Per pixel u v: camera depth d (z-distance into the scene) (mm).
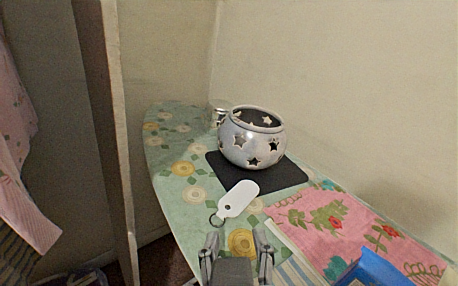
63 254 819
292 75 535
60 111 559
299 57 510
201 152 443
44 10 446
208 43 733
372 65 396
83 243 853
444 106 333
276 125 439
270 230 302
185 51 695
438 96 336
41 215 182
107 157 497
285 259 267
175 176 364
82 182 708
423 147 362
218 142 397
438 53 327
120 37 556
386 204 424
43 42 470
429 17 327
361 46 403
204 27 692
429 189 367
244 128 352
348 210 362
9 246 398
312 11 463
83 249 870
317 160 527
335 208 361
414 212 391
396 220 416
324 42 456
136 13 550
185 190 340
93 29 306
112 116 325
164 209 310
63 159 629
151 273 1002
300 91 526
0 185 137
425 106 350
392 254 300
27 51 462
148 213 1014
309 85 504
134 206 927
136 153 786
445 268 294
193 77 769
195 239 268
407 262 293
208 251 176
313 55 481
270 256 166
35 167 593
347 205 374
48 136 572
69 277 782
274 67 574
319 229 312
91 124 627
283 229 303
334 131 478
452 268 305
